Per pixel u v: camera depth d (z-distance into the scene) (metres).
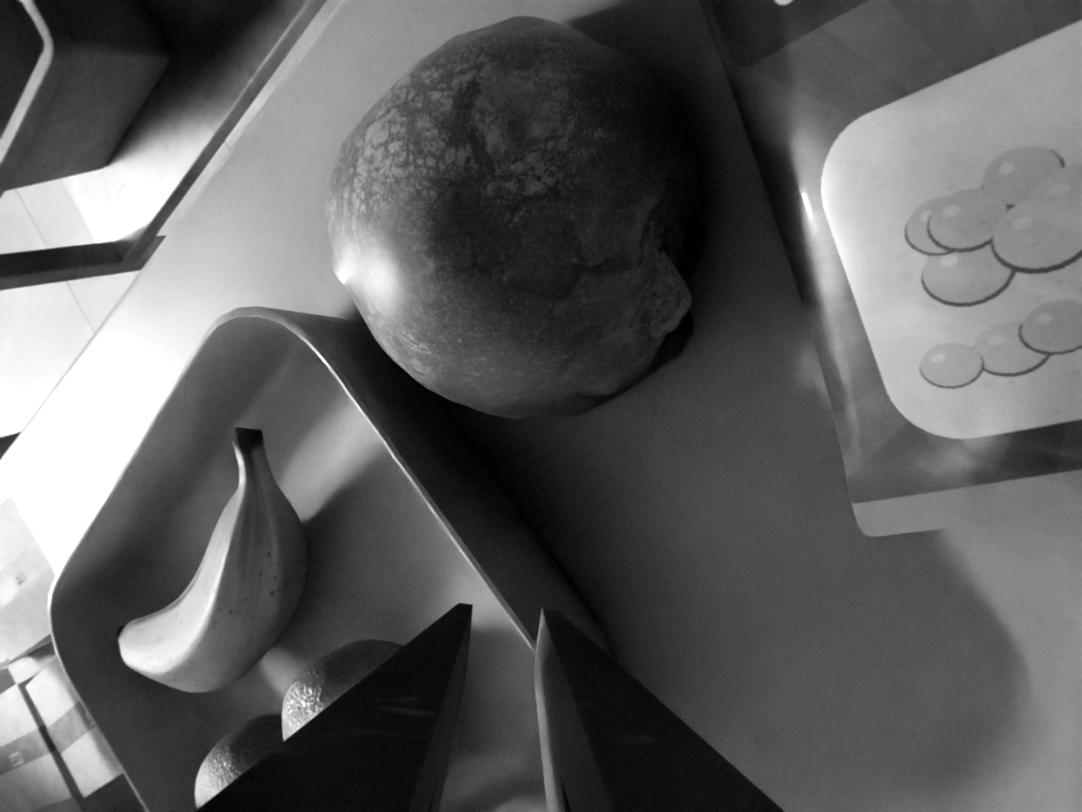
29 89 0.904
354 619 0.330
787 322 0.213
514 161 0.184
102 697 0.399
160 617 0.357
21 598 1.408
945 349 0.165
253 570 0.302
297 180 0.294
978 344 0.161
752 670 0.243
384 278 0.199
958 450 0.175
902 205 0.159
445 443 0.264
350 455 0.309
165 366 0.363
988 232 0.152
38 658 1.767
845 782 0.235
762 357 0.219
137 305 0.364
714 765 0.065
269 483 0.299
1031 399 0.161
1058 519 0.190
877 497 0.192
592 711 0.072
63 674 1.393
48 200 1.728
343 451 0.310
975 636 0.207
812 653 0.231
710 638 0.248
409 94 0.195
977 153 0.149
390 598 0.316
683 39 0.210
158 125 1.068
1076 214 0.144
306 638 0.350
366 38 0.263
